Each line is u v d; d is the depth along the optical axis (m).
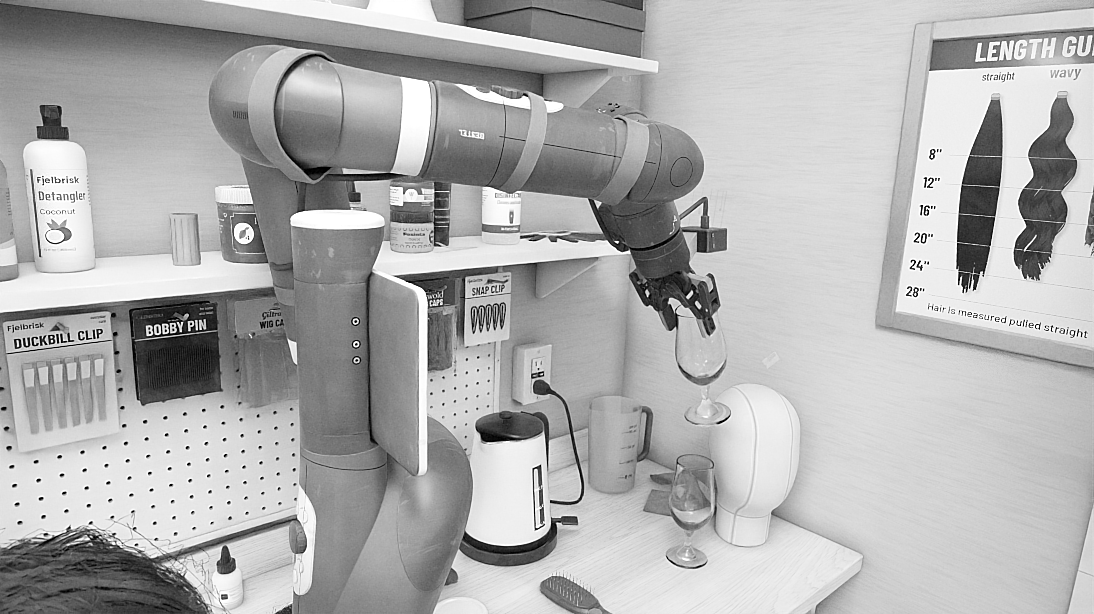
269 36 0.980
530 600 1.076
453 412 1.297
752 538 1.243
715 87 1.368
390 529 0.668
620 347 1.619
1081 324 0.960
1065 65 0.940
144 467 0.957
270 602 1.044
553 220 1.410
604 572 1.157
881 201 1.154
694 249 0.985
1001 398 1.051
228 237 0.889
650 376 1.579
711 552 1.228
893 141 1.129
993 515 1.076
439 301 1.164
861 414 1.220
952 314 1.085
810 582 1.149
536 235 1.300
